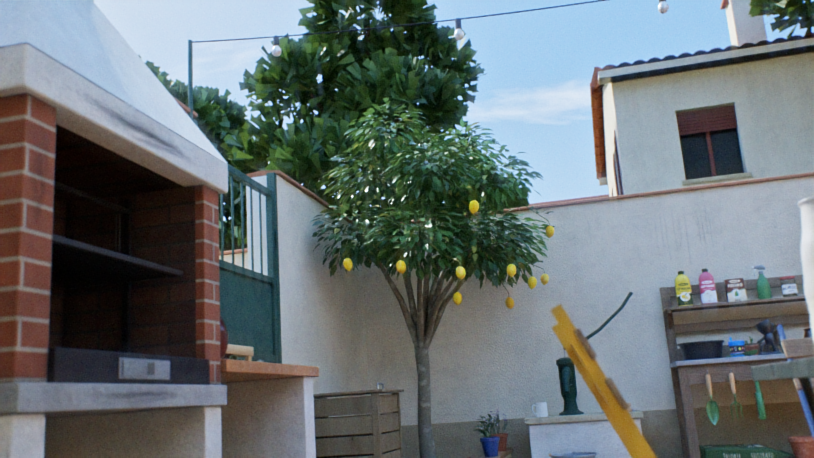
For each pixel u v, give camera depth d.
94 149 2.577
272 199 4.558
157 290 2.405
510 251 5.023
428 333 5.376
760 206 5.596
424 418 5.304
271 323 4.376
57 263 2.105
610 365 5.619
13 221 1.632
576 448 5.089
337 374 5.326
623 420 1.355
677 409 5.396
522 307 5.850
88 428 2.368
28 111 1.690
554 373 5.700
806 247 1.509
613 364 5.616
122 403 1.864
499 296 5.907
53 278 2.317
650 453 1.336
